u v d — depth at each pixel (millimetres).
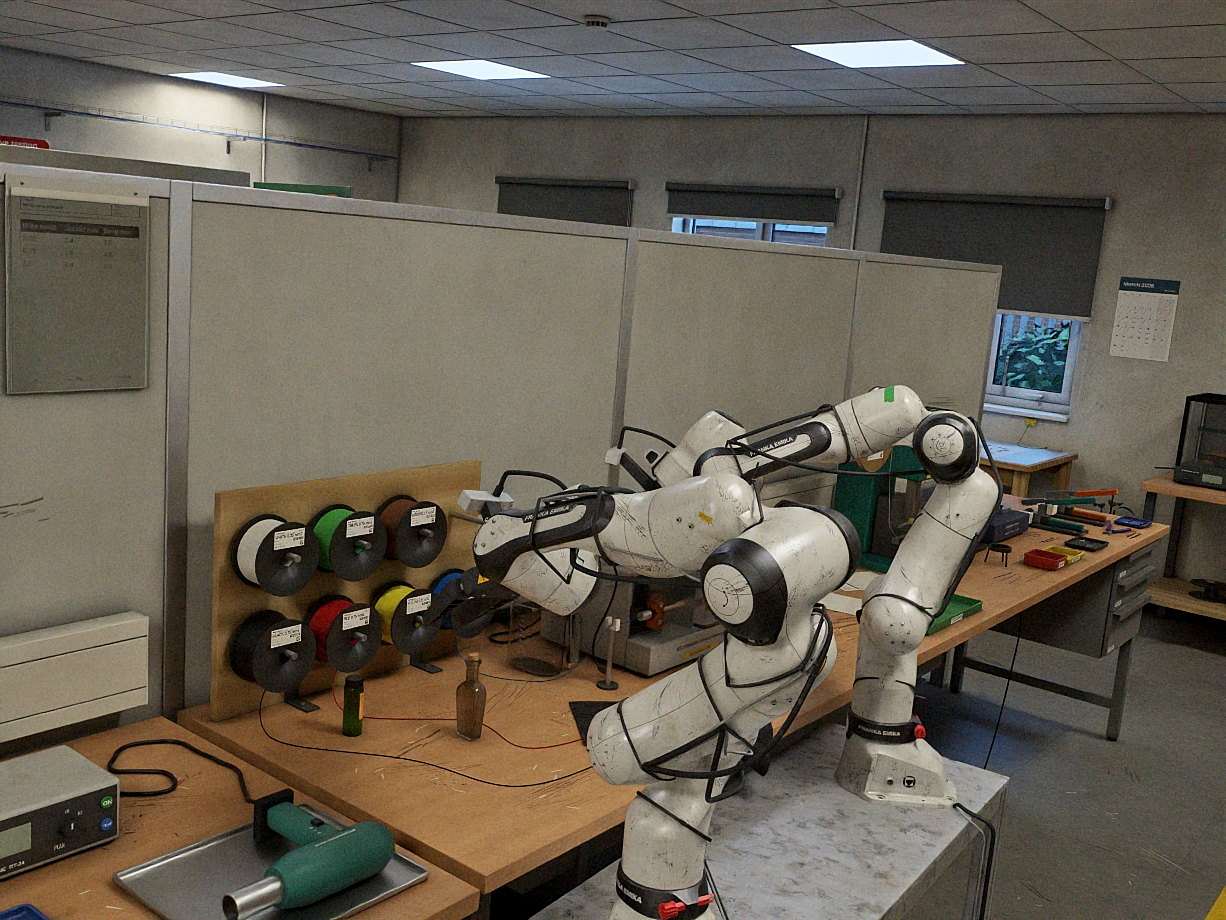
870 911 1792
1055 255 6518
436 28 5345
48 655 1824
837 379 3796
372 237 2241
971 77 5508
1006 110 6493
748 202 7692
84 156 4730
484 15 4937
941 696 4874
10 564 1808
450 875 1606
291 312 2128
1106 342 6407
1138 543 4086
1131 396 6351
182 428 1992
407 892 1557
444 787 1860
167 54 6962
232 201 1993
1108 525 4269
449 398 2470
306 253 2131
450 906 1536
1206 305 6086
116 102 7809
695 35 5005
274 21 5503
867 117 7132
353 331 2244
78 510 1878
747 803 2114
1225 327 6040
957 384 4569
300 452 2196
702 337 3159
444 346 2434
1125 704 4954
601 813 1816
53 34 6492
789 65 5581
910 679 2168
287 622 2014
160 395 1955
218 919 1458
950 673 5164
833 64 5436
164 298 1931
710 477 1390
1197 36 4241
